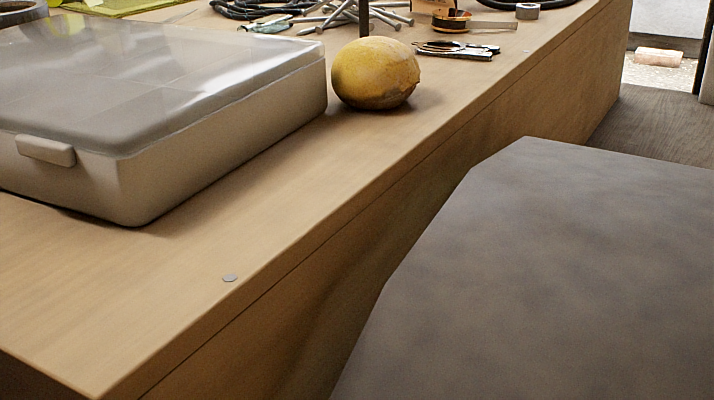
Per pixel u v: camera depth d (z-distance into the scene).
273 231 0.407
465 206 0.475
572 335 0.370
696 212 0.445
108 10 0.975
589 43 0.970
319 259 0.426
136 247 0.395
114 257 0.386
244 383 0.382
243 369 0.378
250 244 0.395
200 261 0.380
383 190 0.484
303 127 0.557
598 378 0.352
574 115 0.987
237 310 0.361
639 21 3.341
